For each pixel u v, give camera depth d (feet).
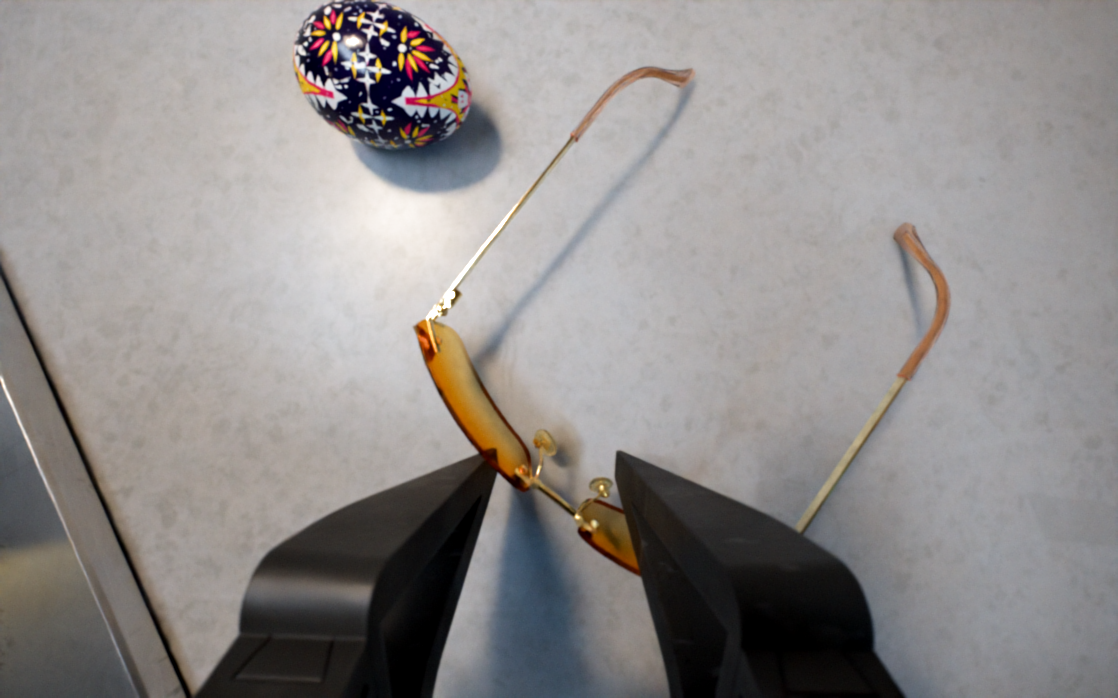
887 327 0.534
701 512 0.287
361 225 0.537
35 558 0.454
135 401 0.513
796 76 0.563
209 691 0.183
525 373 0.523
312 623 0.205
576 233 0.540
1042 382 0.531
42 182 0.536
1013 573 0.510
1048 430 0.526
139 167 0.539
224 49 0.555
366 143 0.487
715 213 0.544
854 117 0.559
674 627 0.306
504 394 0.520
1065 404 0.529
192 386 0.516
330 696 0.182
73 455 0.494
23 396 0.477
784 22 0.569
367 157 0.545
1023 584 0.509
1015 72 0.568
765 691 0.186
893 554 0.510
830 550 0.509
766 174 0.550
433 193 0.542
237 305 0.525
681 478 0.358
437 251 0.535
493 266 0.534
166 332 0.521
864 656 0.200
